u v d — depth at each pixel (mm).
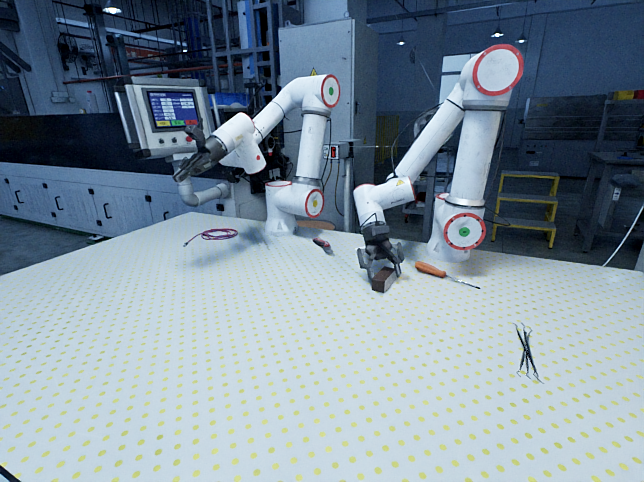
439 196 1182
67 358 762
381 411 606
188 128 1011
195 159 1032
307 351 764
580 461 512
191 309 941
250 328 851
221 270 1172
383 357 739
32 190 4049
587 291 977
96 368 729
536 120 6180
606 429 561
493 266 1147
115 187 3320
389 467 511
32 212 4223
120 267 1216
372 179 3501
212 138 1062
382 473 503
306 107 1313
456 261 1183
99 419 606
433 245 1216
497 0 7502
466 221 1005
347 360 733
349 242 1390
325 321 871
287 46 2880
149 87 2025
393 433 565
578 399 620
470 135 946
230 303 966
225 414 609
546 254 3094
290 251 1316
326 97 1296
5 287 1094
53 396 659
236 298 991
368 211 1080
